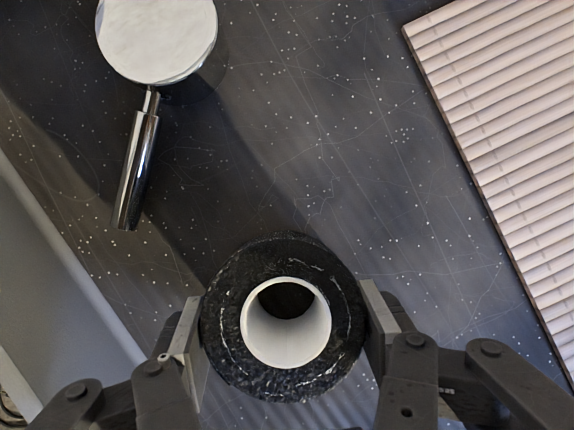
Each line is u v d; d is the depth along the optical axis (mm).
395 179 177
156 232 177
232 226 177
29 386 120
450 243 177
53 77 177
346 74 177
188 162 177
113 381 155
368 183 177
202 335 127
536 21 172
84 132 177
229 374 127
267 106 177
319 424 177
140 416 85
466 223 177
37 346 132
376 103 177
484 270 177
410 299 177
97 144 177
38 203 178
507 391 89
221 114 177
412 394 84
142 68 147
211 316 126
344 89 177
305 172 177
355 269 177
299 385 127
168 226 177
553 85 172
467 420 103
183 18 147
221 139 177
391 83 177
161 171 177
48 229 177
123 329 178
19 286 142
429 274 177
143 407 93
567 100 172
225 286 126
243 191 177
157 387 99
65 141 177
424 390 84
